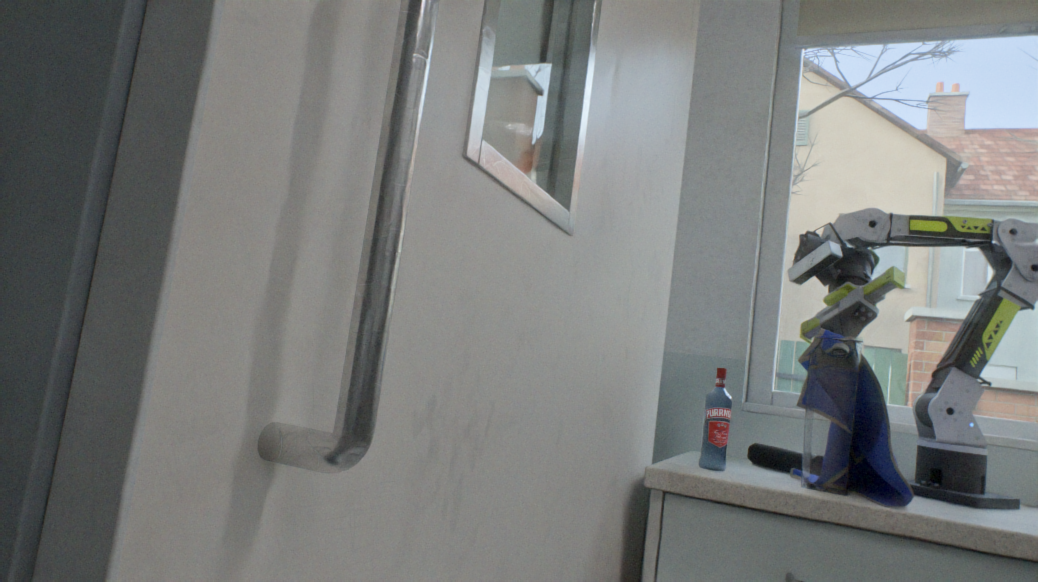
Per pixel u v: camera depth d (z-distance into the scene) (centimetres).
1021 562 82.8
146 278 27.1
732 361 139.0
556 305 67.9
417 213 43.2
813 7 148.9
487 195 52.1
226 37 28.7
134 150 28.5
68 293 28.8
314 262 34.7
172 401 27.6
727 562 95.0
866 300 106.4
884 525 87.1
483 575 56.8
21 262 30.2
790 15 153.0
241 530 31.6
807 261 112.0
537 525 67.7
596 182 76.8
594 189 76.3
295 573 35.2
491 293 54.0
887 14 143.0
